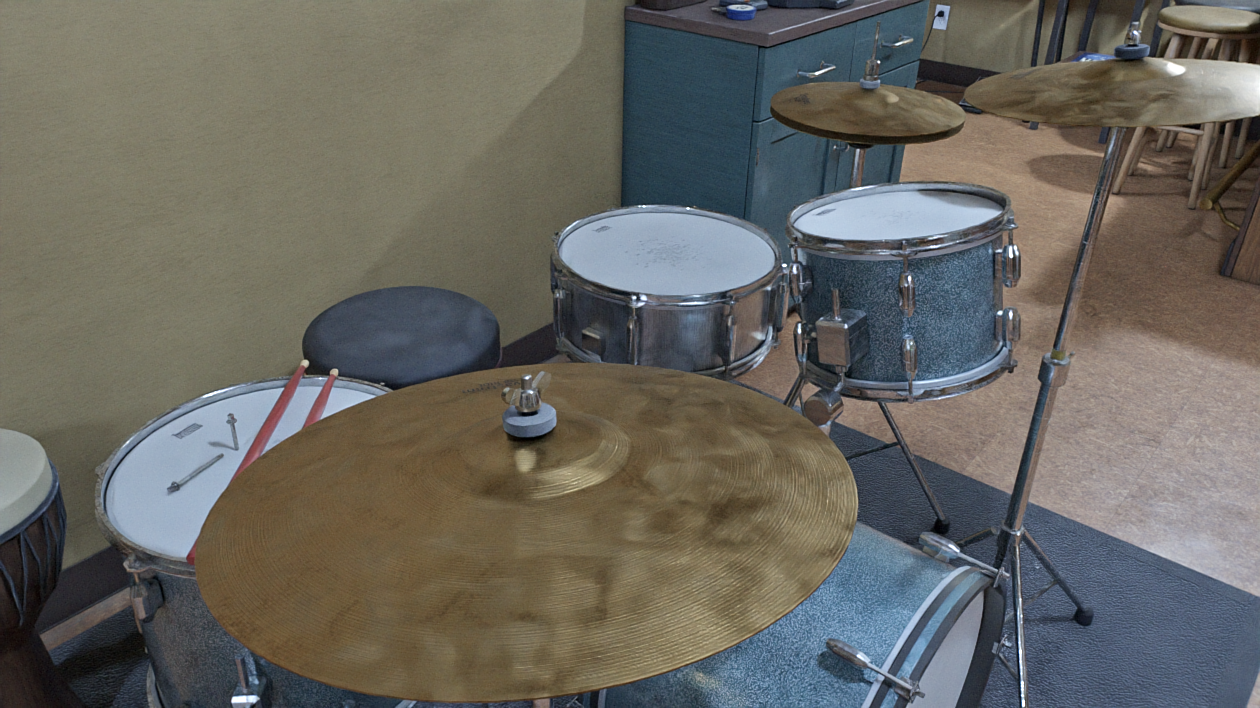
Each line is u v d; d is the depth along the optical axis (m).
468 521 0.640
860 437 2.360
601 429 0.729
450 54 2.072
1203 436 2.416
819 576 0.604
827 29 2.431
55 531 1.403
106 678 1.686
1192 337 2.856
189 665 1.131
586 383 0.858
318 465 0.743
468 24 2.083
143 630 1.175
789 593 0.587
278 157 1.838
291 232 1.911
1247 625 1.862
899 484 2.205
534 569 0.596
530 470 0.673
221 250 1.809
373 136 1.987
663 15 2.379
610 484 0.672
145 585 1.061
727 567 0.603
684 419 0.775
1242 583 1.970
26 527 1.337
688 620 0.562
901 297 1.162
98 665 1.710
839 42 2.497
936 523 2.061
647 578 0.590
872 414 2.461
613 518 0.638
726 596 0.581
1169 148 4.378
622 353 1.577
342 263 2.029
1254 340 2.849
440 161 2.145
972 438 2.381
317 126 1.880
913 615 1.194
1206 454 2.350
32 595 1.388
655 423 0.763
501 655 0.541
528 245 2.455
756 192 2.419
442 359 1.652
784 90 1.821
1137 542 2.067
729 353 1.553
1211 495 2.213
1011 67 5.052
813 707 1.159
